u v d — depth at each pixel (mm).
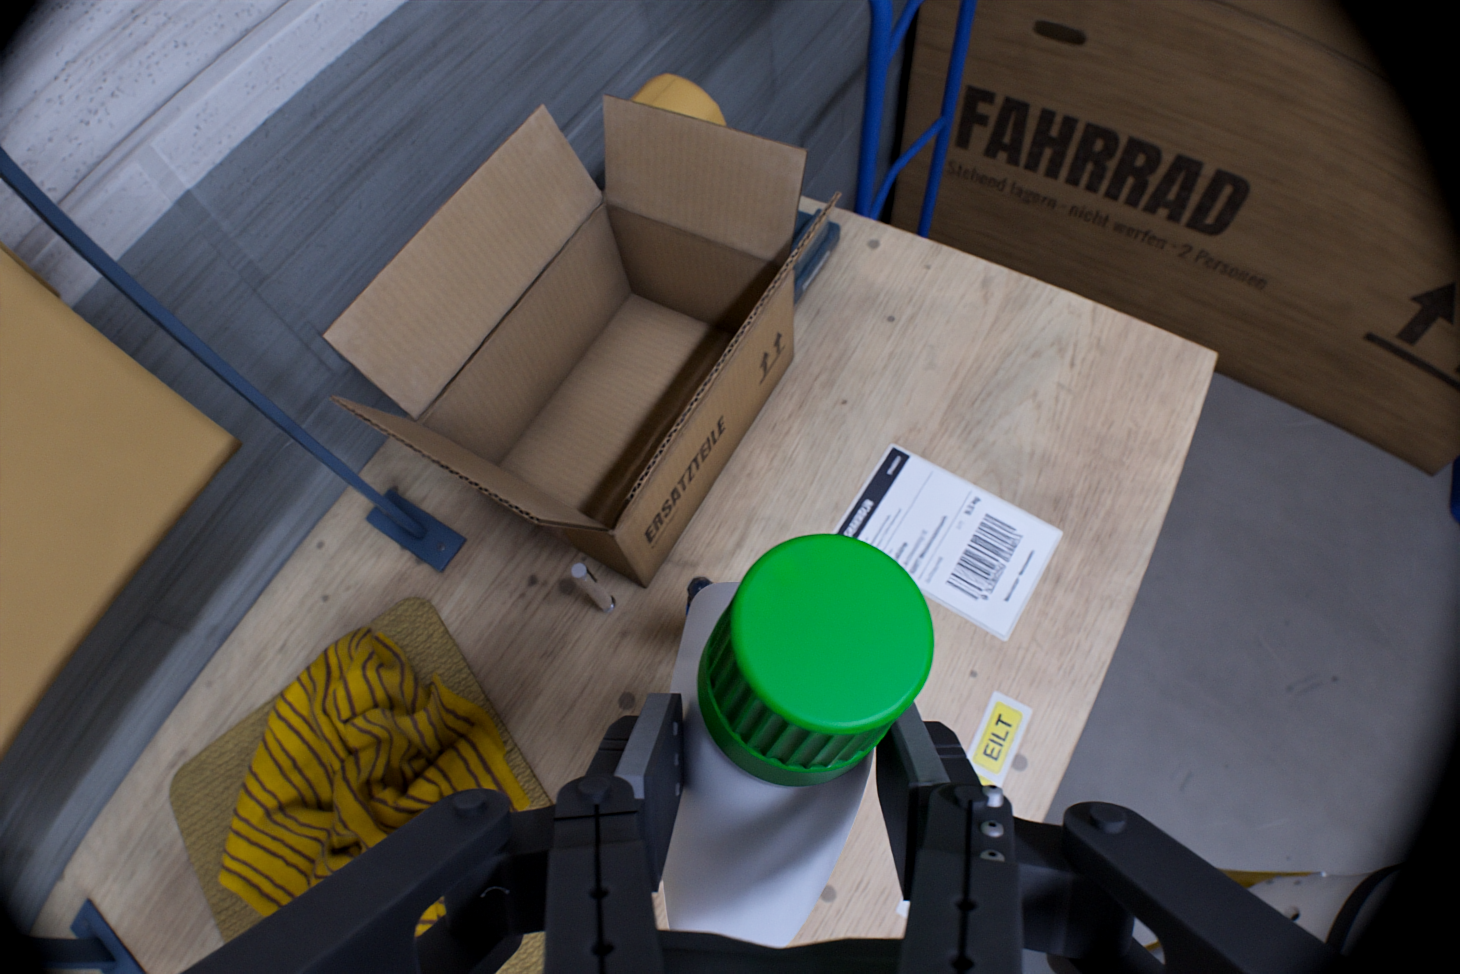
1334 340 1311
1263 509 1418
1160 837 88
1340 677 1246
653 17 736
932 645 100
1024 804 474
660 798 122
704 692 129
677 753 143
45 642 299
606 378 674
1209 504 1441
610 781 112
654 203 583
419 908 86
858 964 73
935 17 1286
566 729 539
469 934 100
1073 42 1394
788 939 167
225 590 591
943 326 656
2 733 291
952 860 81
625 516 477
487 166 523
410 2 493
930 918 71
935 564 557
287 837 515
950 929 69
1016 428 600
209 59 394
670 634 561
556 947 69
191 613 569
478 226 529
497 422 617
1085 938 90
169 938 498
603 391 668
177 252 436
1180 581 1381
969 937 68
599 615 576
